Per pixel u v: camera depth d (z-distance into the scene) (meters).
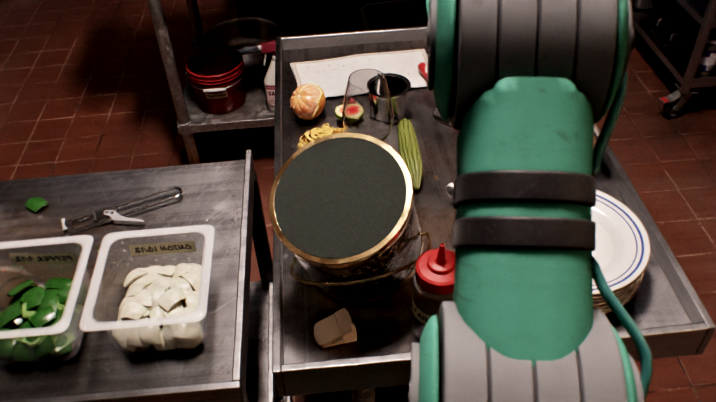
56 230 1.105
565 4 0.319
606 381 0.305
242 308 0.942
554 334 0.314
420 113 1.331
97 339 0.937
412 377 0.335
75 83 3.080
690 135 2.621
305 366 0.869
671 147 2.568
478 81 0.333
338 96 1.380
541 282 0.318
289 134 1.295
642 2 2.975
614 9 0.317
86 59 3.242
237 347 0.893
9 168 2.624
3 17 3.631
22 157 2.674
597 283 0.350
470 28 0.323
